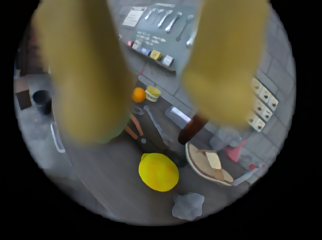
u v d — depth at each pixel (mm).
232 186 111
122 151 165
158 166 114
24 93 287
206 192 105
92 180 73
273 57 257
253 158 294
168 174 102
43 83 731
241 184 109
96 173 89
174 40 599
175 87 630
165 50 635
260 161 242
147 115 356
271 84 284
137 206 60
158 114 406
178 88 622
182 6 544
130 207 55
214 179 140
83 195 197
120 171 118
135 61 789
